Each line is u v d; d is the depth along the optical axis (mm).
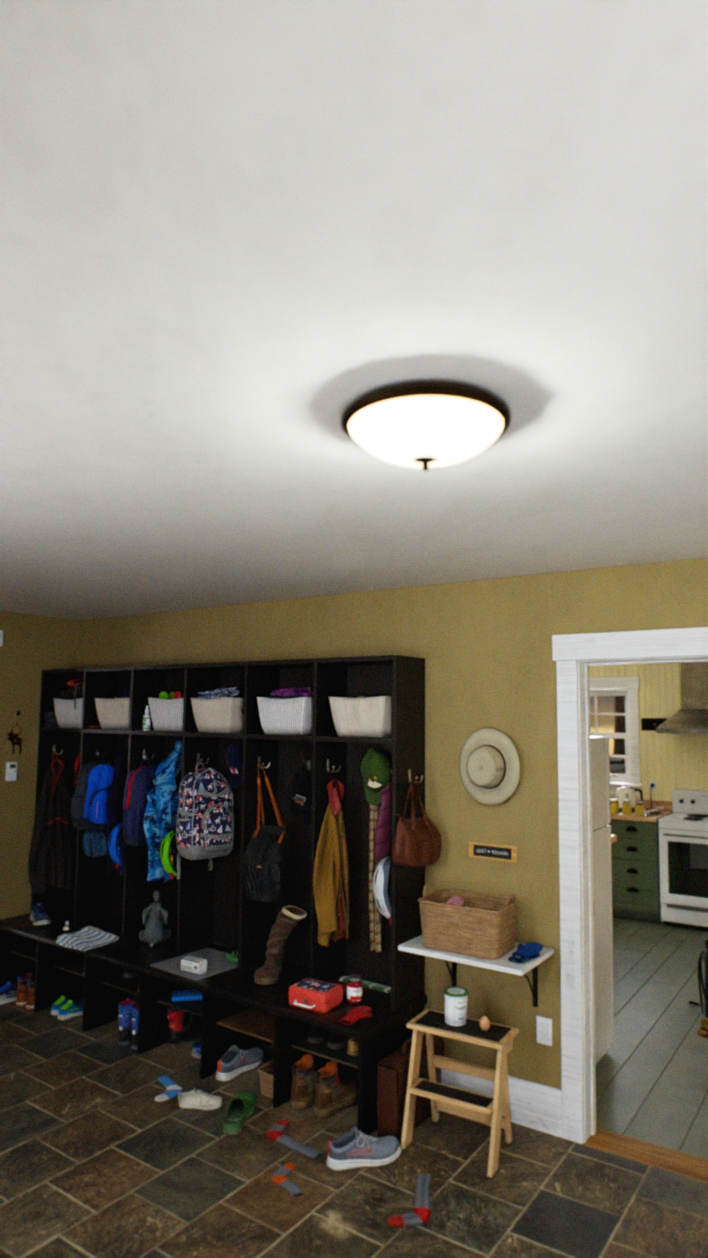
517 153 884
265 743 4221
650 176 917
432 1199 2789
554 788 3394
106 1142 3139
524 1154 3088
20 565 3437
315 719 3840
